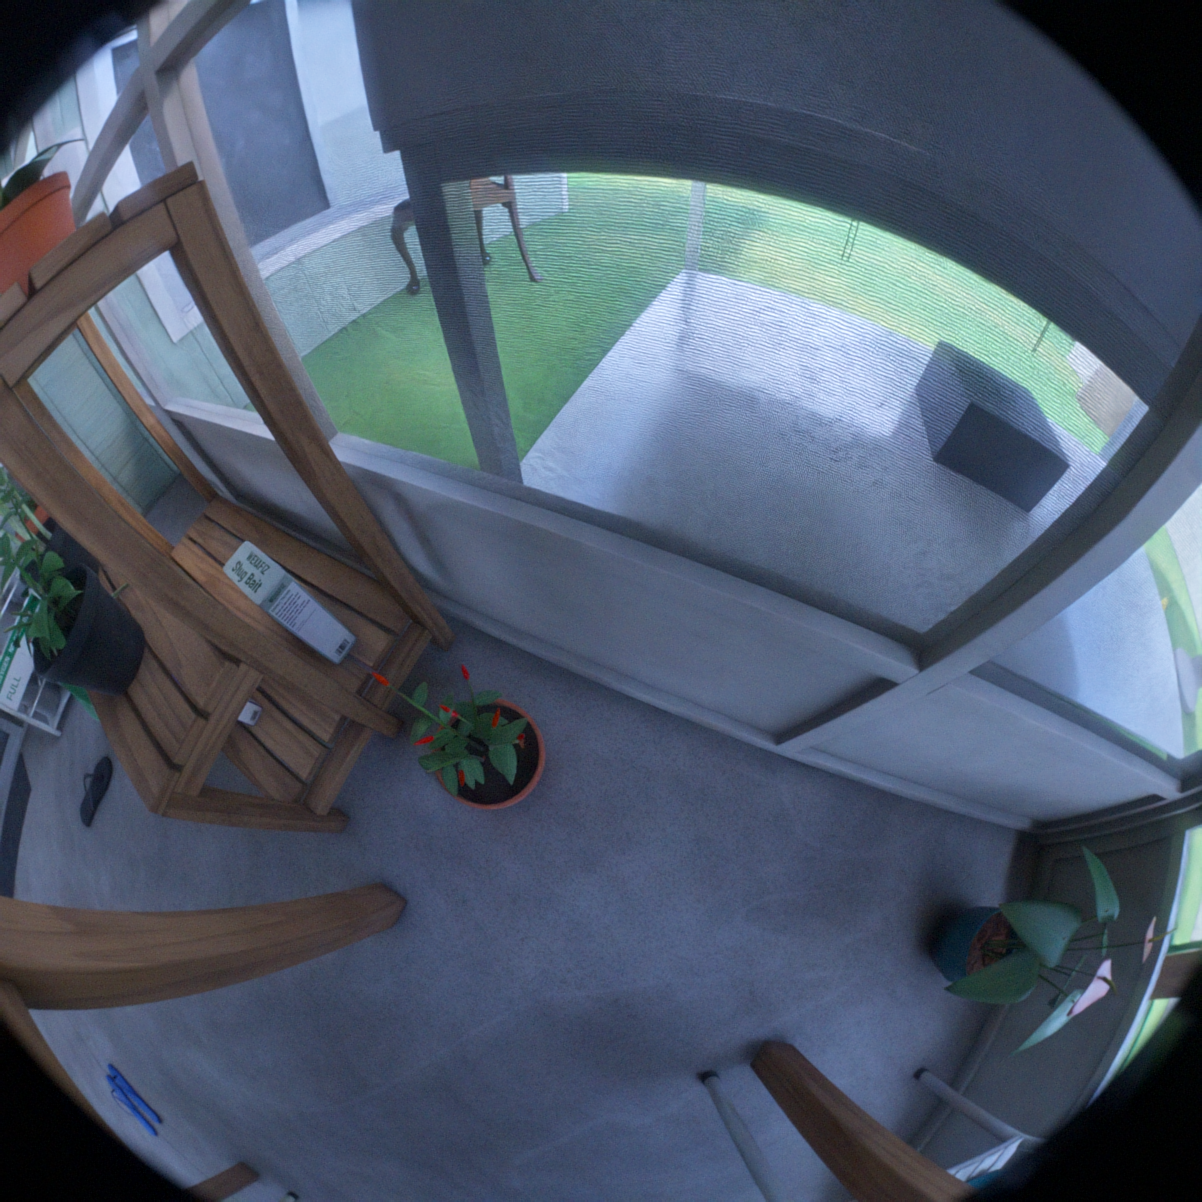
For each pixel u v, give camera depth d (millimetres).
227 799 365
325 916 362
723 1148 262
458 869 587
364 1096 323
